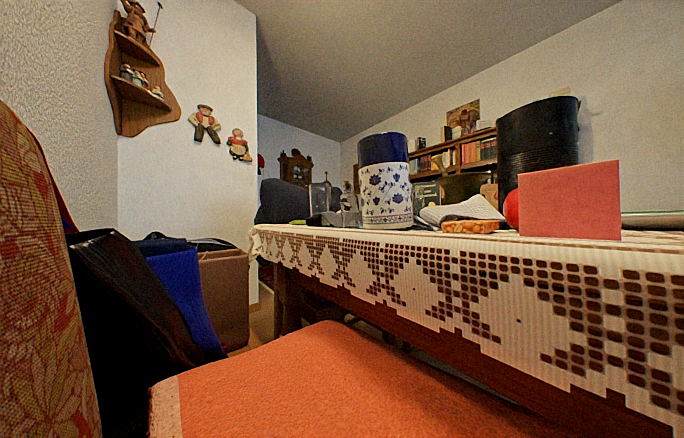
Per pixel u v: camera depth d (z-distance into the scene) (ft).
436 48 6.310
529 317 0.444
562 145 0.876
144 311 0.745
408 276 0.675
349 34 5.786
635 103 4.842
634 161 4.856
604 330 0.366
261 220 3.077
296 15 5.225
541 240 0.460
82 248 0.633
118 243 0.720
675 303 0.323
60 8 1.887
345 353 0.984
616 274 0.355
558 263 0.424
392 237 0.757
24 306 0.381
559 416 0.549
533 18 5.397
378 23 5.472
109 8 3.131
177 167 4.046
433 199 2.703
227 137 4.693
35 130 1.564
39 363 0.398
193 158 4.232
